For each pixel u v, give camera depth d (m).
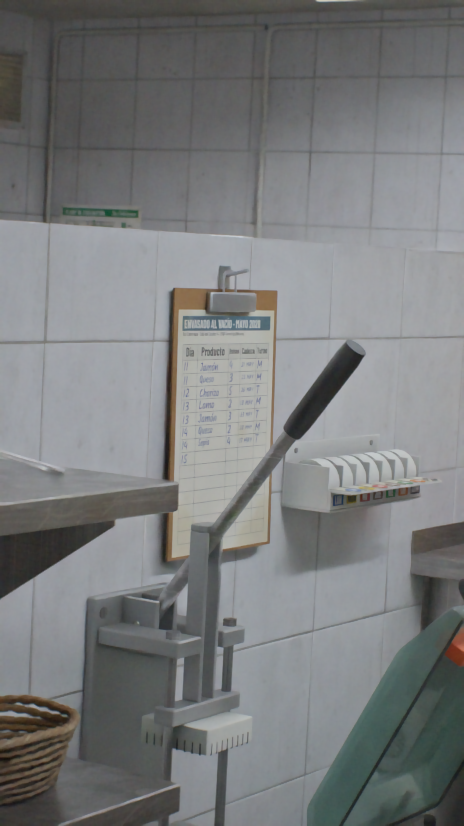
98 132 5.607
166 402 2.282
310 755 2.638
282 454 2.116
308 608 2.599
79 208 5.651
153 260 2.236
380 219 5.098
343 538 2.662
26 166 5.640
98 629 2.185
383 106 5.080
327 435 2.601
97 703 2.199
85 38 5.622
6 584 1.939
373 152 5.103
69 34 5.631
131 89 5.536
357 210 5.135
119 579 2.234
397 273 2.725
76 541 1.887
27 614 2.099
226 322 2.355
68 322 2.114
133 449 2.235
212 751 2.144
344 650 2.691
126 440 2.222
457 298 2.886
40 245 2.063
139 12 5.402
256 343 2.415
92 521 1.778
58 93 5.684
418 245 5.038
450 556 2.827
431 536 2.873
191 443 2.308
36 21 5.622
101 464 2.186
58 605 2.143
